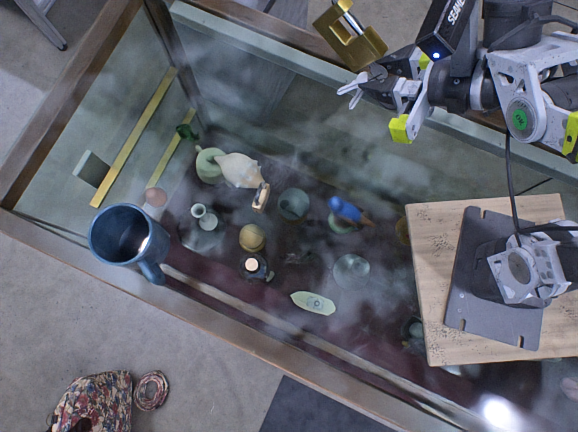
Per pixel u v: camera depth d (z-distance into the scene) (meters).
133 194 1.636
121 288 0.621
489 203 0.631
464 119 0.690
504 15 0.412
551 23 1.820
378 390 0.590
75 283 1.557
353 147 1.686
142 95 1.734
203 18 0.731
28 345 1.506
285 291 1.245
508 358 0.580
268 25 0.724
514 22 0.411
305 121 1.711
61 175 1.653
